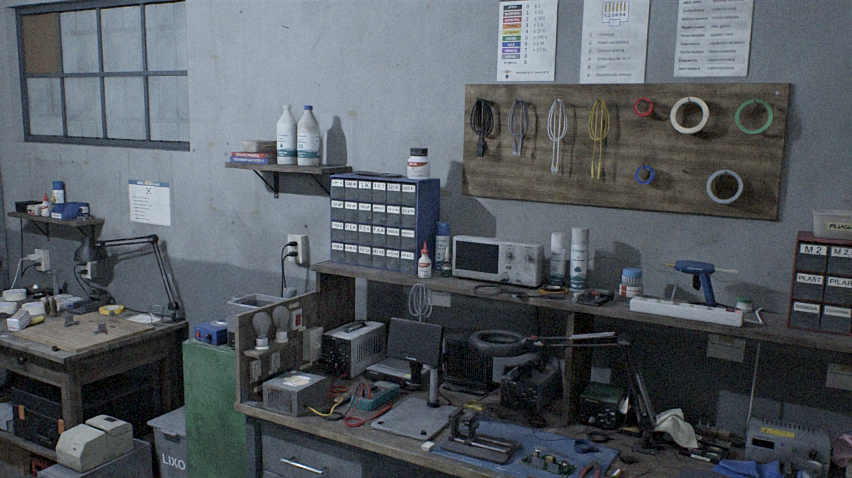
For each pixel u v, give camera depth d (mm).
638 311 2060
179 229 3395
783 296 2135
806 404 2145
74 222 3534
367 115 2779
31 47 3878
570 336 2182
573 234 2297
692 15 2146
